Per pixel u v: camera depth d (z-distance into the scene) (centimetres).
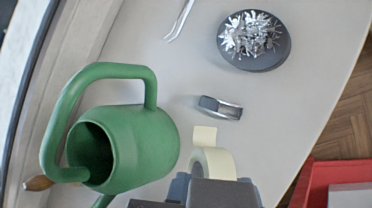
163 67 47.9
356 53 35.4
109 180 35.9
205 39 44.8
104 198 44.7
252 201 12.8
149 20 49.0
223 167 20.3
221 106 43.8
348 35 35.8
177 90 46.9
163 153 41.9
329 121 111.0
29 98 44.7
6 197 49.4
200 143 24.1
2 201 49.8
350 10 35.4
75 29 43.2
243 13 39.7
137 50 50.0
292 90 39.4
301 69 38.8
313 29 37.9
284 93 39.9
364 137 104.3
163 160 42.2
